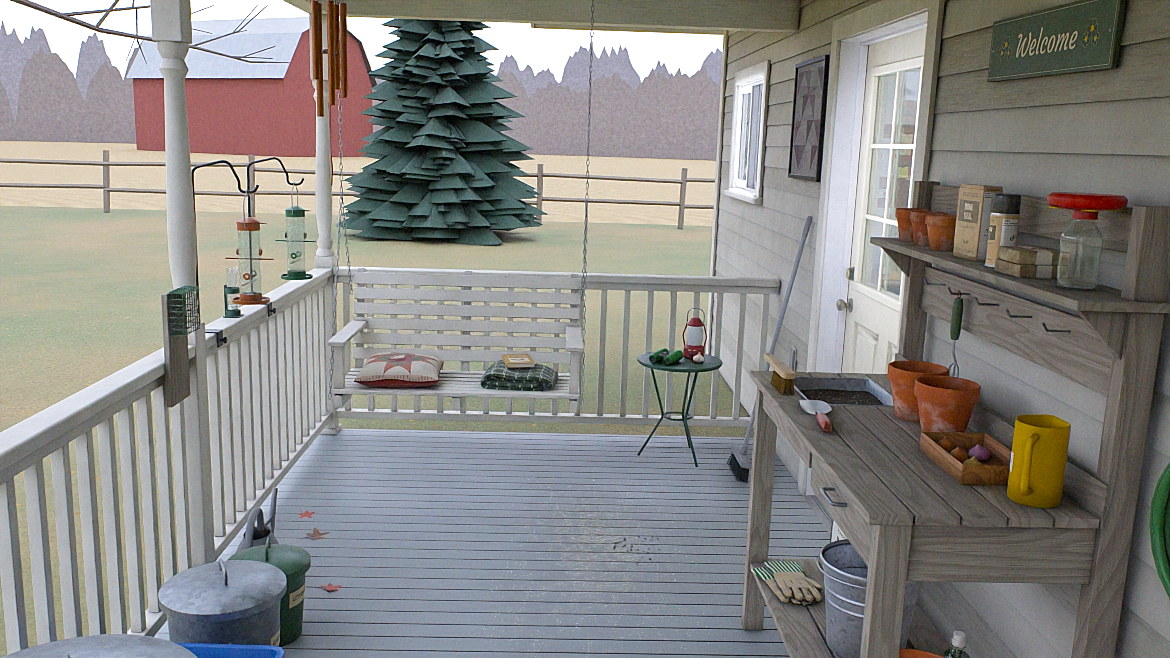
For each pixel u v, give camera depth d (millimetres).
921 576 1987
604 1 4864
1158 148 1944
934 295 2966
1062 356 2212
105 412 2598
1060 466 1983
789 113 5084
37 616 2338
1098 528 1973
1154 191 1958
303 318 4684
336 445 5073
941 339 3029
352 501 4306
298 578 3071
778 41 5407
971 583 2760
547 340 4860
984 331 2616
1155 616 1918
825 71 4348
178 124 3061
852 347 4280
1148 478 1955
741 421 5327
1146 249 1856
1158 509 1732
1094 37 2158
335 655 3031
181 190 3094
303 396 4758
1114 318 1893
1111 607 1997
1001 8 2660
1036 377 2413
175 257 3128
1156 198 1949
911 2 3289
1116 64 2091
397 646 3096
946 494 2063
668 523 4171
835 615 2631
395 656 3036
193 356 3167
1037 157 2450
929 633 2790
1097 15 2149
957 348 2907
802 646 2694
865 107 4180
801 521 4239
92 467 2545
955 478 2152
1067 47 2272
